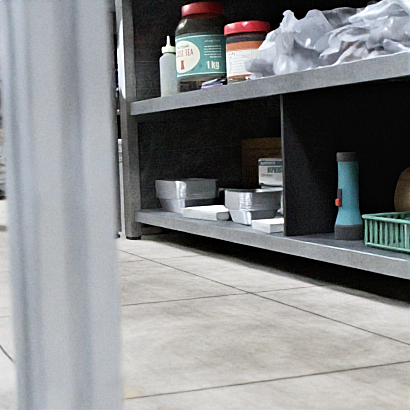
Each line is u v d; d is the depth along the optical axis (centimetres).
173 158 290.4
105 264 37.0
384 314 147.7
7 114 38.2
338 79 161.7
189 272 208.4
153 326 149.4
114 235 37.1
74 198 37.1
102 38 36.2
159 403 104.9
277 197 215.9
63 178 36.1
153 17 284.9
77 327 37.5
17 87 36.5
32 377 37.7
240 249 246.0
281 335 136.9
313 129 189.1
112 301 37.2
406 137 194.5
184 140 290.7
